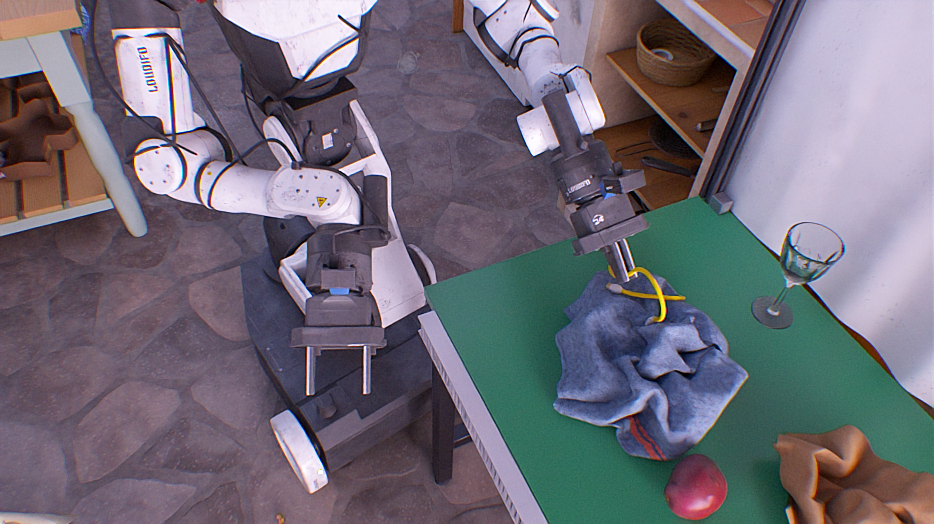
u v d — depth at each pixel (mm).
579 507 934
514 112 2694
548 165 2502
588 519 923
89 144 1917
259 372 1907
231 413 1824
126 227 2185
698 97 1758
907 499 897
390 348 1769
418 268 1382
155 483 1697
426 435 1802
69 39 1787
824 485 935
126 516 1643
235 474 1719
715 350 999
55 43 1687
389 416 1654
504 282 1183
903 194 982
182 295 2072
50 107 2316
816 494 935
